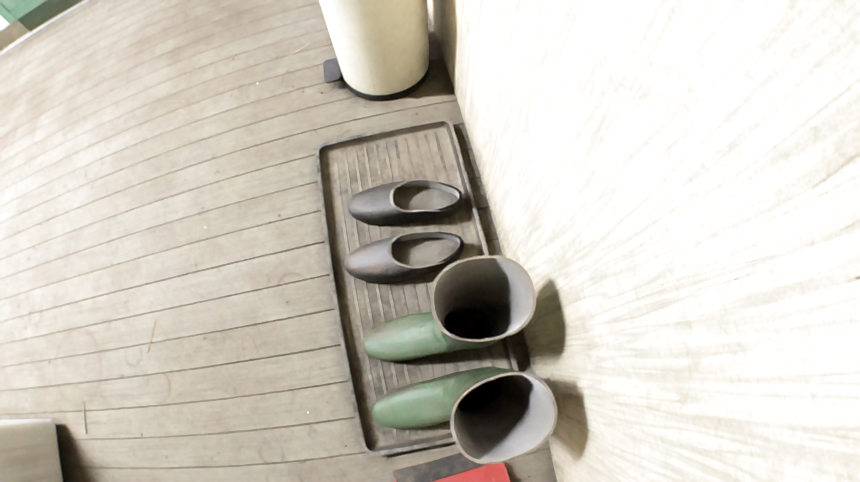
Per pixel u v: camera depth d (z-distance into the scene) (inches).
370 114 39.63
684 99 8.14
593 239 15.66
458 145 37.01
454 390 23.46
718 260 8.23
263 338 32.96
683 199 9.24
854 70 3.61
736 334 7.83
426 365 32.17
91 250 35.61
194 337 32.89
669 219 10.08
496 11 20.03
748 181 6.73
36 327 32.75
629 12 9.07
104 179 38.37
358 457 30.02
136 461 28.99
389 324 30.90
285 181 37.50
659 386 11.91
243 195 37.15
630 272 13.02
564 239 19.04
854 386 4.41
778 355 6.42
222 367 32.13
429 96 40.23
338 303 32.80
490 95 26.36
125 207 37.13
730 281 7.88
